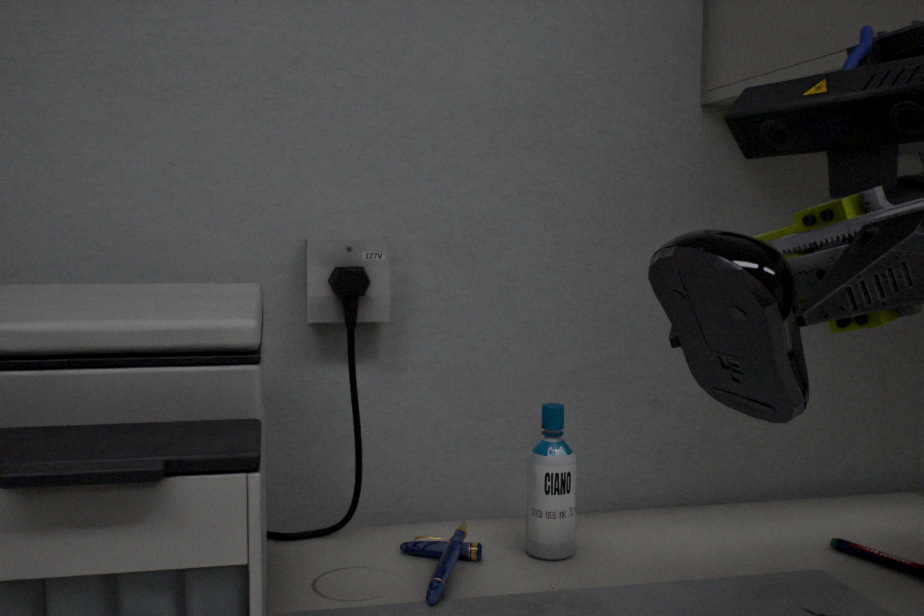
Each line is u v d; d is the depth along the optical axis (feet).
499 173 2.781
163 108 2.561
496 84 2.752
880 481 3.172
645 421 2.963
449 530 2.692
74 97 2.510
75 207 2.538
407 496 2.820
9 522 1.243
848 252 1.225
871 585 2.304
